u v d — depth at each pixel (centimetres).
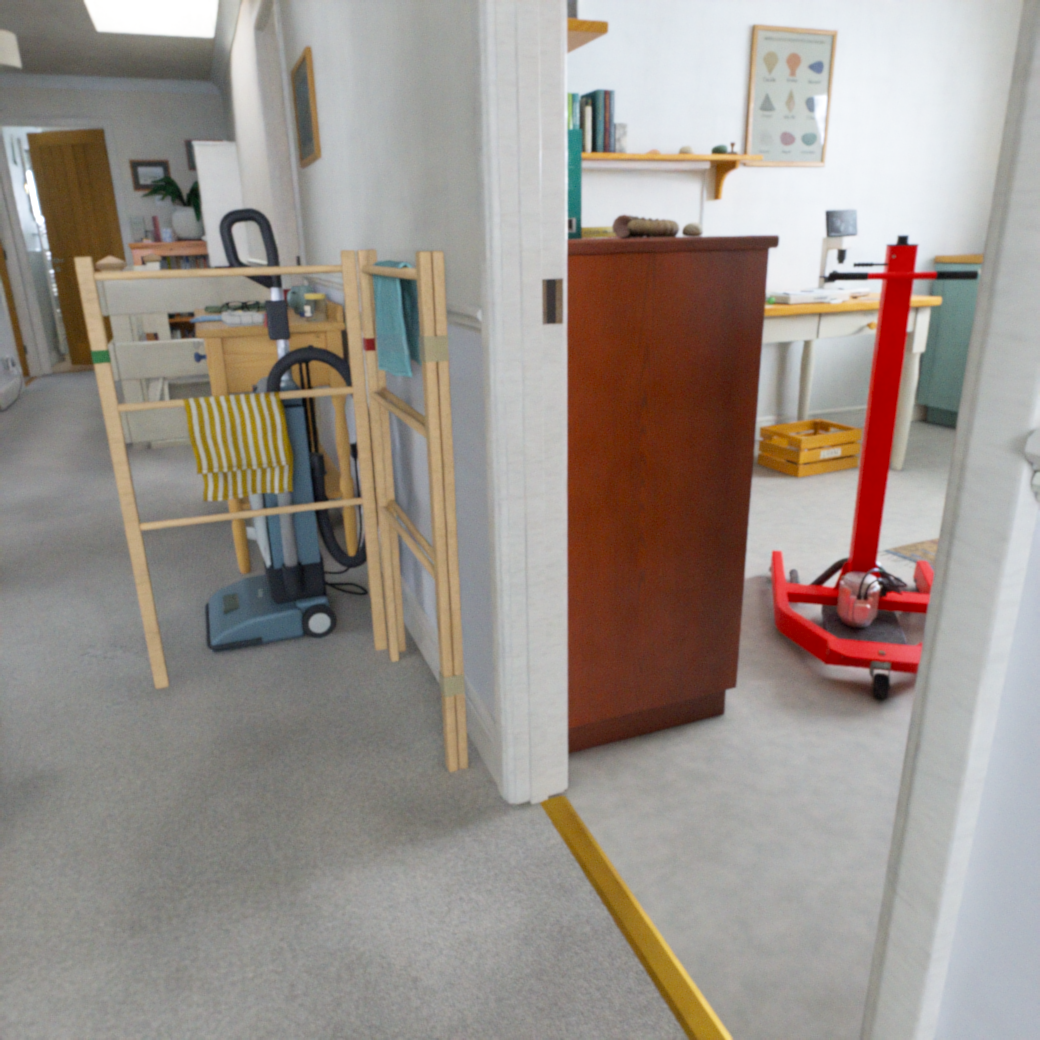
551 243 126.6
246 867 143.2
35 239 776.4
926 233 429.5
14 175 720.8
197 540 302.6
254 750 176.2
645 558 163.2
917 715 57.1
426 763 170.5
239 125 564.4
